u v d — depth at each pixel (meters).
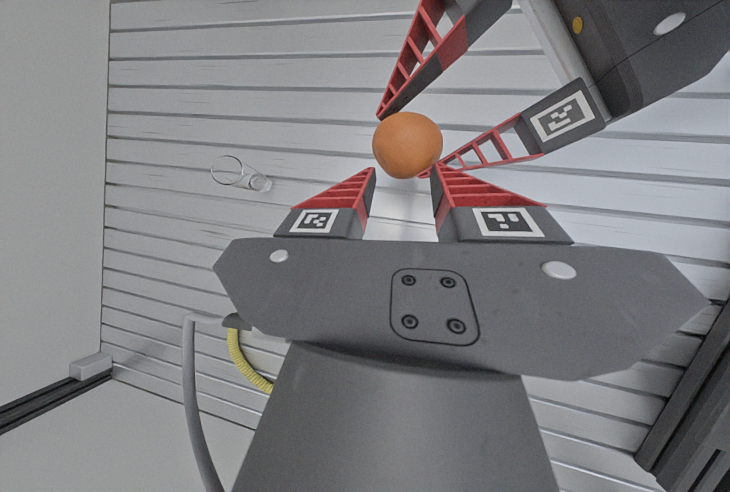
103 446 0.264
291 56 0.236
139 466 0.250
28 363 0.286
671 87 0.064
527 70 0.190
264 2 0.231
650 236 0.186
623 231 0.190
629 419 0.215
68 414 0.296
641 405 0.204
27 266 0.263
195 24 0.251
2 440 0.255
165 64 0.265
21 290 0.264
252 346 0.299
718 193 0.174
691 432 0.180
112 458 0.253
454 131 0.208
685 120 0.172
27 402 0.286
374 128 0.223
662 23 0.058
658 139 0.184
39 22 0.228
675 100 0.172
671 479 0.183
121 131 0.293
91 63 0.269
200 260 0.292
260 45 0.237
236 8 0.238
